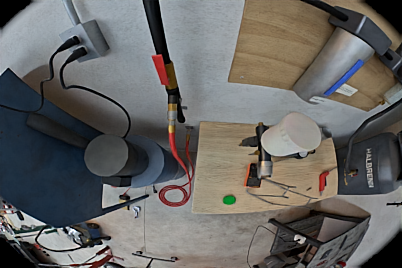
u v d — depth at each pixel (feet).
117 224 3.337
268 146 0.839
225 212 1.443
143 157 1.473
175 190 4.158
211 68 0.974
